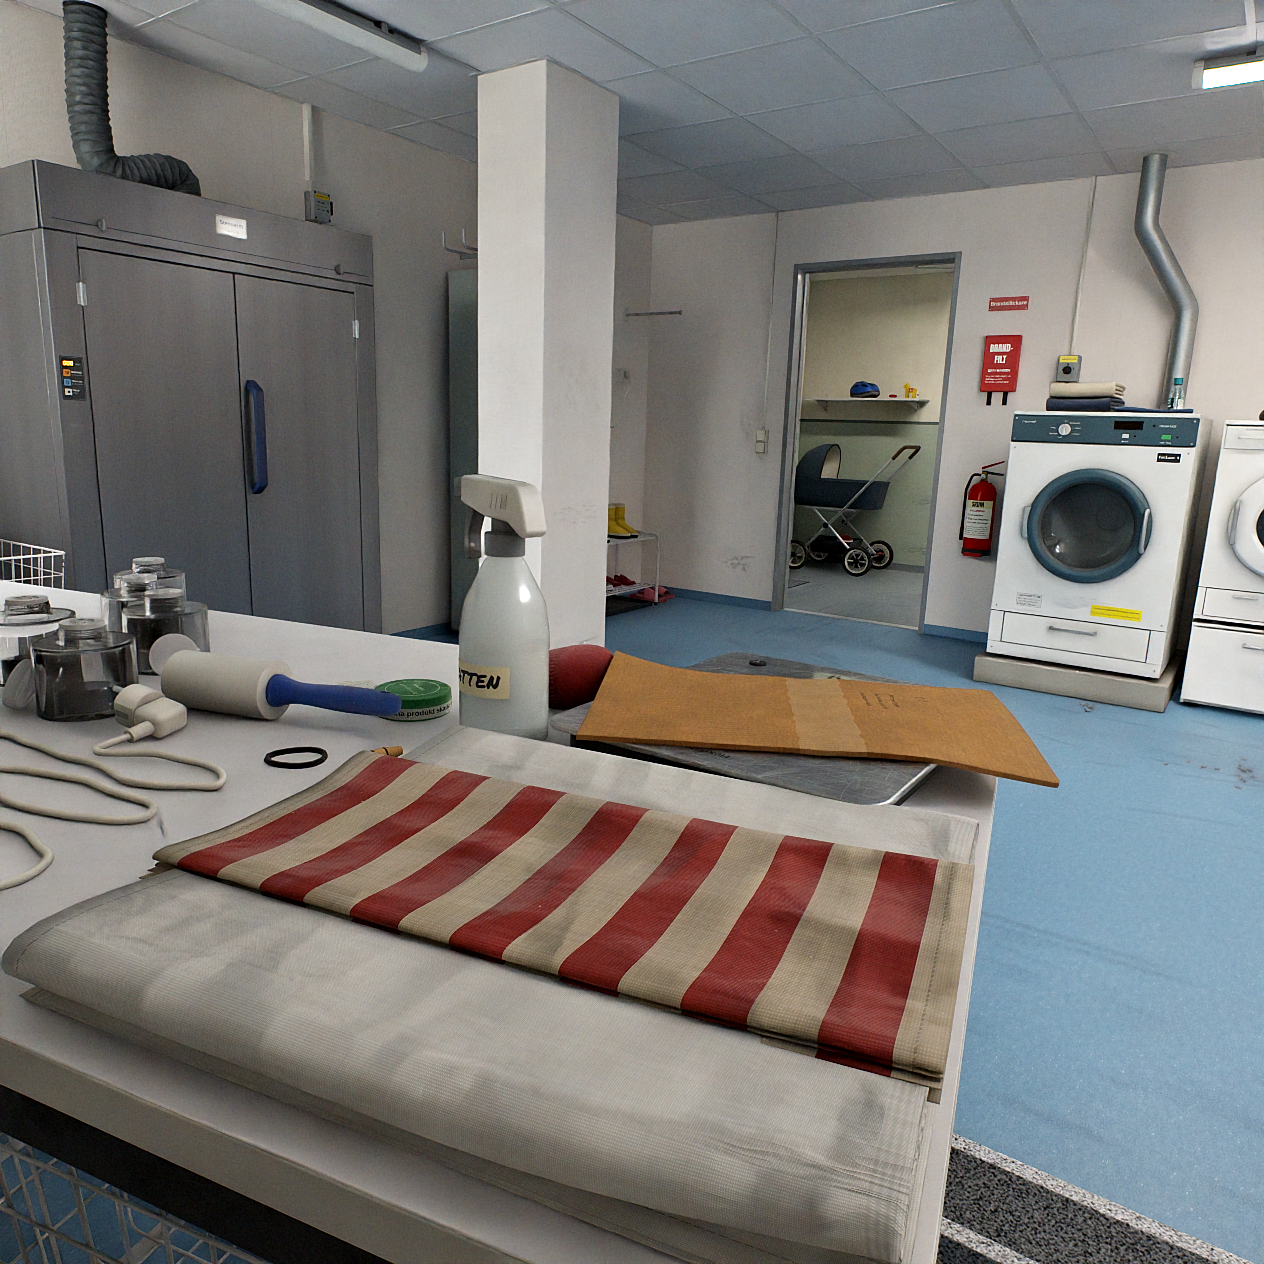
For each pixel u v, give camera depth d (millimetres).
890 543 7960
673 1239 301
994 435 5038
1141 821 2837
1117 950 2111
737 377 5857
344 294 3527
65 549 2886
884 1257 274
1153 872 2502
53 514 2896
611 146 3696
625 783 626
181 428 3087
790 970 407
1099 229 4609
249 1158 343
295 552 3517
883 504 7942
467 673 752
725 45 3173
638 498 6357
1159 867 2532
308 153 3920
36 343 2788
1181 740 3628
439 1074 333
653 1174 294
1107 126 3859
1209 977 2016
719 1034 367
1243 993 1961
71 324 2767
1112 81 3377
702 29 3052
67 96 3039
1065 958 2071
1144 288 4539
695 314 5956
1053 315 4785
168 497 3085
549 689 857
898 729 724
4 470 3043
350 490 3682
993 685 4348
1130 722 3841
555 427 3668
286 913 448
